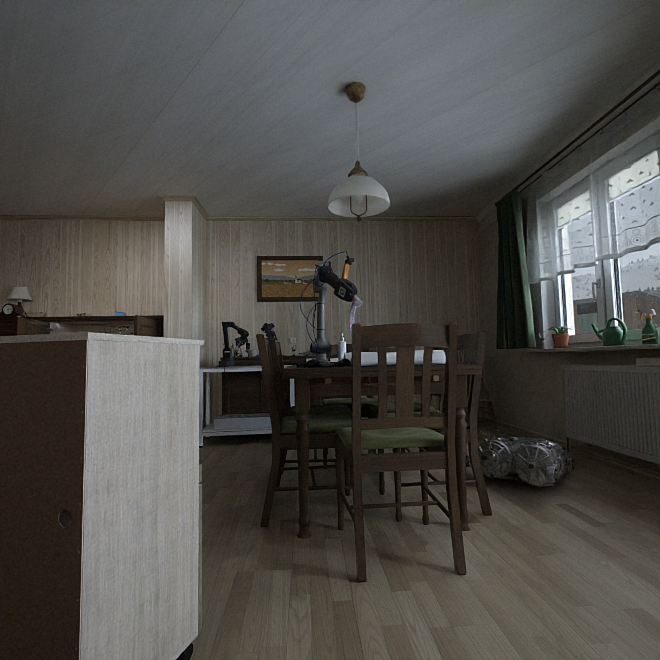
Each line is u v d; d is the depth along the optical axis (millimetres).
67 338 837
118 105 2835
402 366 1568
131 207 4698
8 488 854
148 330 4169
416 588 1440
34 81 2578
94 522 822
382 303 5098
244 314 4986
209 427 4097
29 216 4887
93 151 3442
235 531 1951
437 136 3313
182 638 1065
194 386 1157
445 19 2166
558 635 1185
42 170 3762
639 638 1166
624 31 2270
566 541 1780
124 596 887
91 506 817
